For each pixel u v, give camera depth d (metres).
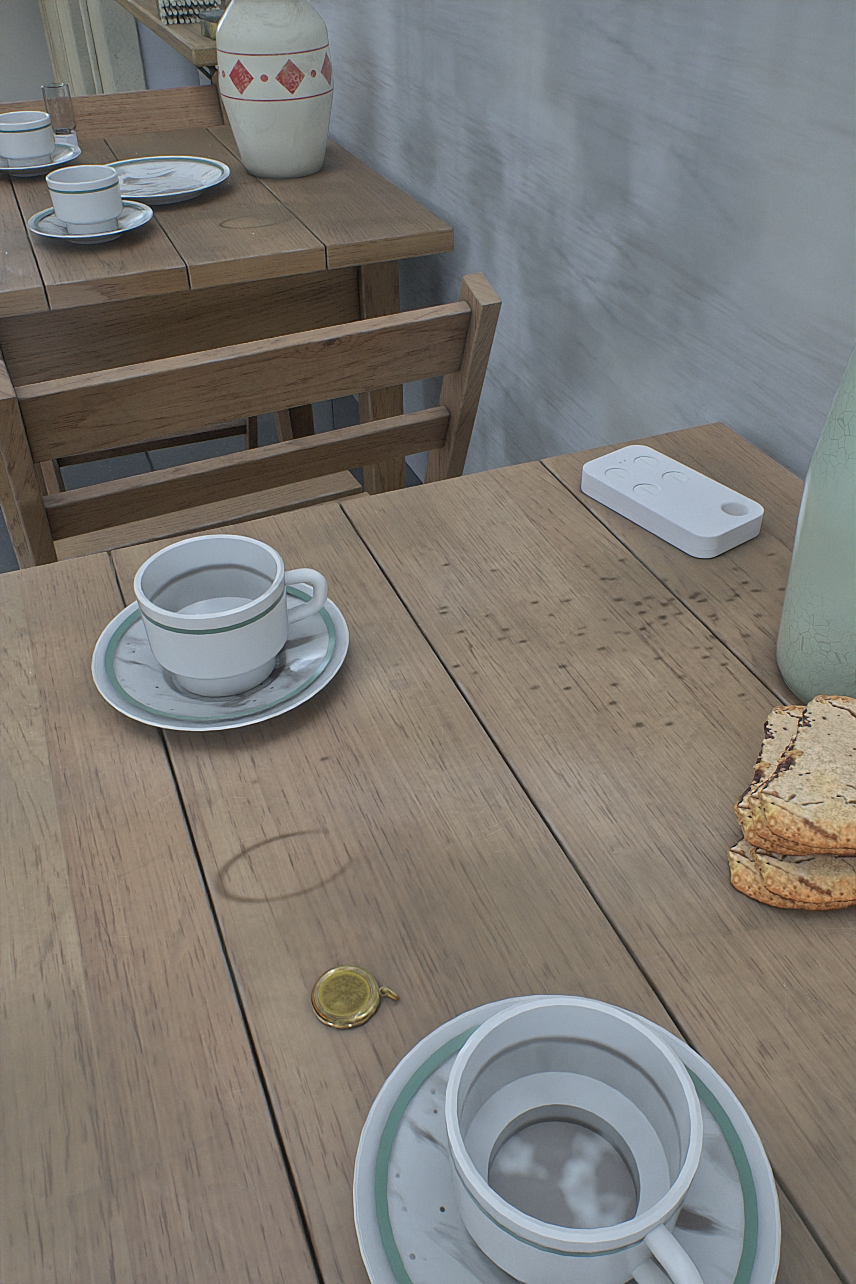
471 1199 0.314
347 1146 0.383
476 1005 0.427
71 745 0.551
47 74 3.600
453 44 1.169
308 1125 0.389
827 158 0.692
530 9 0.997
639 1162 0.354
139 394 0.828
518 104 1.064
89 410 0.820
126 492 0.909
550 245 1.073
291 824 0.505
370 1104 0.395
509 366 1.237
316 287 1.273
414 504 0.737
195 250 1.176
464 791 0.520
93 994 0.434
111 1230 0.361
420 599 0.648
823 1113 0.389
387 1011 0.425
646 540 0.696
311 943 0.452
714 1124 0.370
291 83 1.315
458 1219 0.354
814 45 0.679
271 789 0.523
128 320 1.213
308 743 0.549
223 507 1.265
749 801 0.453
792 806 0.431
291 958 0.446
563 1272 0.308
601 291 1.001
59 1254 0.355
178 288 1.150
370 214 1.271
